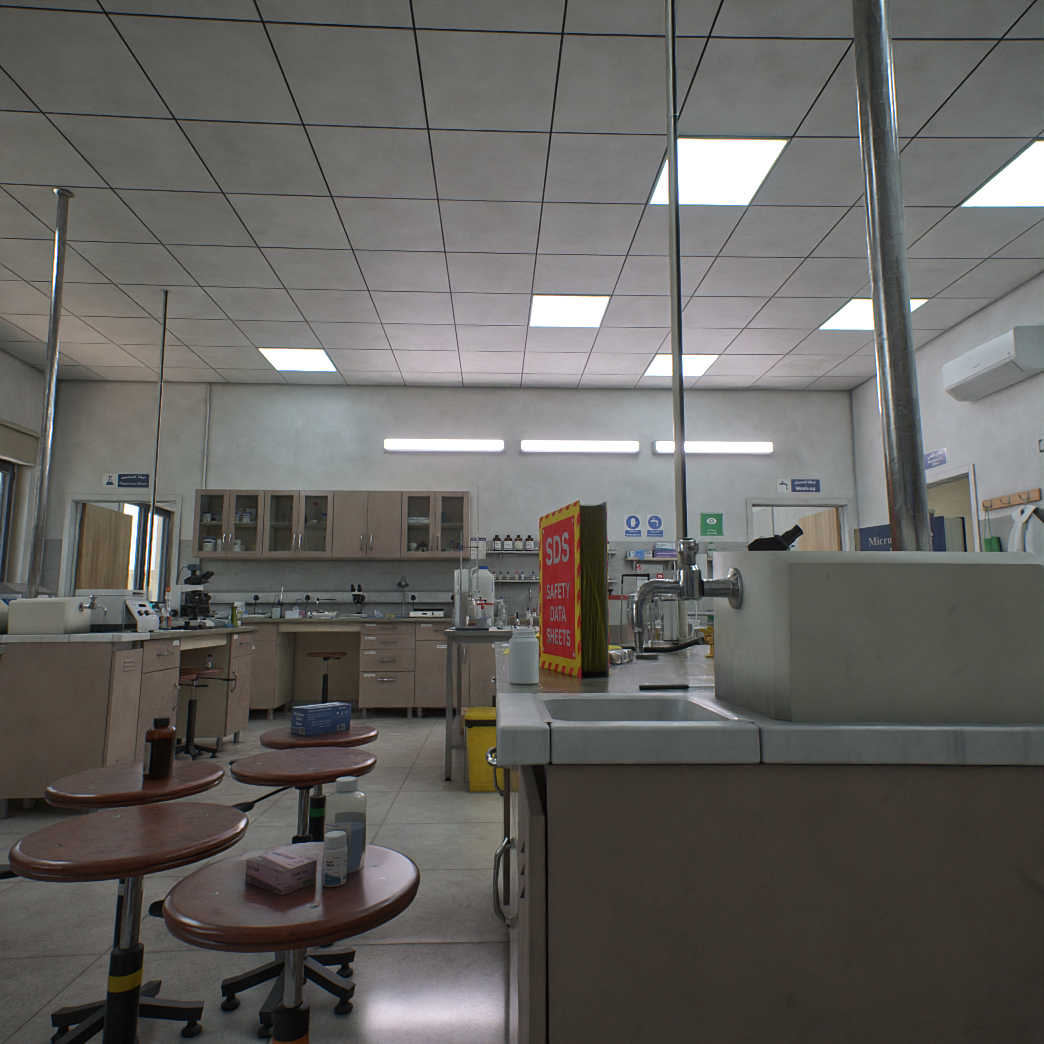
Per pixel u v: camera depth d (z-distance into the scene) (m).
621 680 1.197
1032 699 0.728
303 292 5.347
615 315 5.745
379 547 6.996
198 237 4.583
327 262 4.887
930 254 4.810
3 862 2.887
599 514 1.296
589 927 0.667
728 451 7.495
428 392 7.541
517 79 3.225
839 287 5.277
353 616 6.891
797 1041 0.662
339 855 1.093
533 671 1.133
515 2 2.830
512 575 7.330
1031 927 0.683
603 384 7.483
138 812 1.424
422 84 3.265
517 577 7.227
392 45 3.040
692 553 0.838
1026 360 5.019
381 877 1.121
